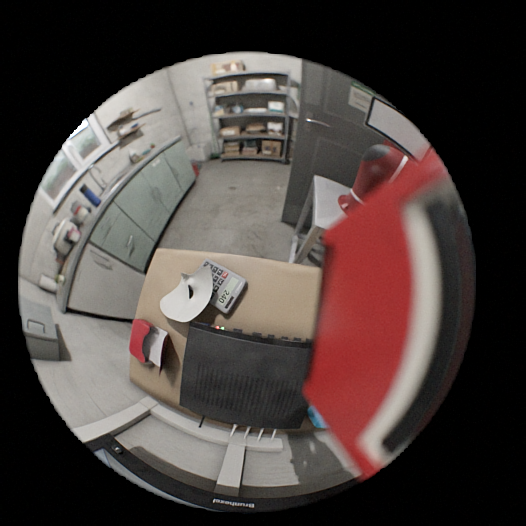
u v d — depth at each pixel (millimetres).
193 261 380
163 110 573
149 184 864
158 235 1238
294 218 1194
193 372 240
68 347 147
